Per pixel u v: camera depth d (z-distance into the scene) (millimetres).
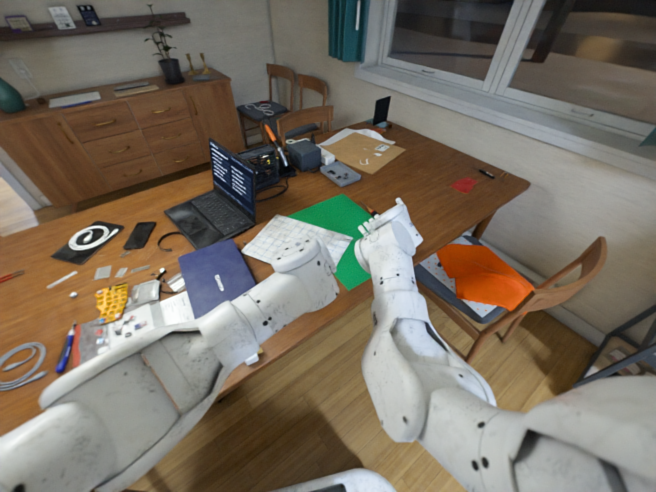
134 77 2212
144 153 2188
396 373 327
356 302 794
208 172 1296
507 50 1363
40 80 1919
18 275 864
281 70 2673
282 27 2451
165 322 748
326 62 2198
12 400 613
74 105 1800
